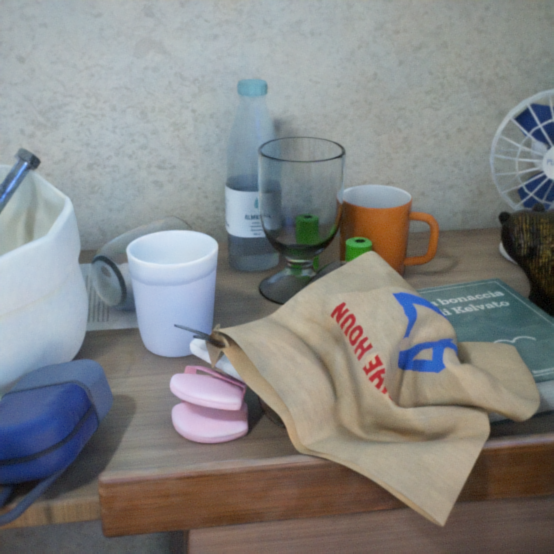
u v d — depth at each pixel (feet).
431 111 3.600
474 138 3.675
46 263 2.477
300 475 2.217
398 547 2.384
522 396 2.347
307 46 3.419
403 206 3.188
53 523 2.211
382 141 3.619
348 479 2.244
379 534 2.356
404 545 2.384
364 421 2.374
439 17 3.451
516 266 3.469
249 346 2.332
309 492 2.242
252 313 3.097
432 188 3.736
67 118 3.391
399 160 3.664
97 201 3.540
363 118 3.568
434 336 2.450
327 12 3.379
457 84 3.570
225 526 2.271
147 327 2.786
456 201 3.777
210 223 3.650
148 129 3.455
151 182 3.542
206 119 3.474
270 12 3.347
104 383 2.382
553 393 2.527
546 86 3.631
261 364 2.311
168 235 2.894
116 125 3.430
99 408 2.330
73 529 4.155
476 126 3.655
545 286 3.039
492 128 3.669
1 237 3.076
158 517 2.202
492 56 3.546
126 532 2.206
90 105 3.385
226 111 3.473
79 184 3.501
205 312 2.792
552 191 3.483
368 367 2.323
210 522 2.233
